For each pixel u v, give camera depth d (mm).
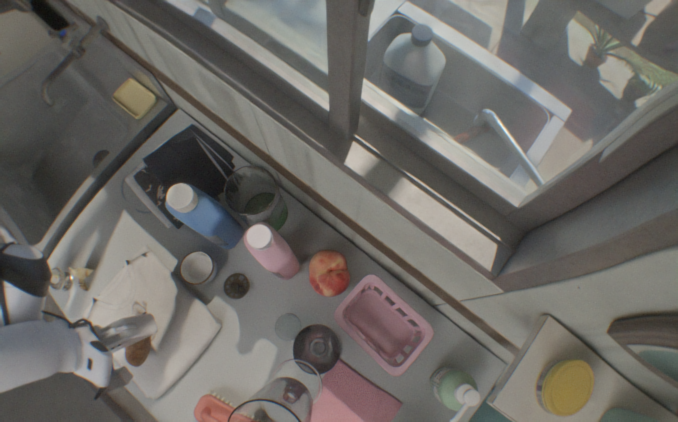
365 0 275
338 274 750
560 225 377
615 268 269
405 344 779
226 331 794
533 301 433
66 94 1169
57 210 1179
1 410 720
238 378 769
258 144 713
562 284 352
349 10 294
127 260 823
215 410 712
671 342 247
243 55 506
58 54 1001
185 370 759
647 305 265
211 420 670
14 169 1115
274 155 699
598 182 313
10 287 471
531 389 398
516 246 468
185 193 633
